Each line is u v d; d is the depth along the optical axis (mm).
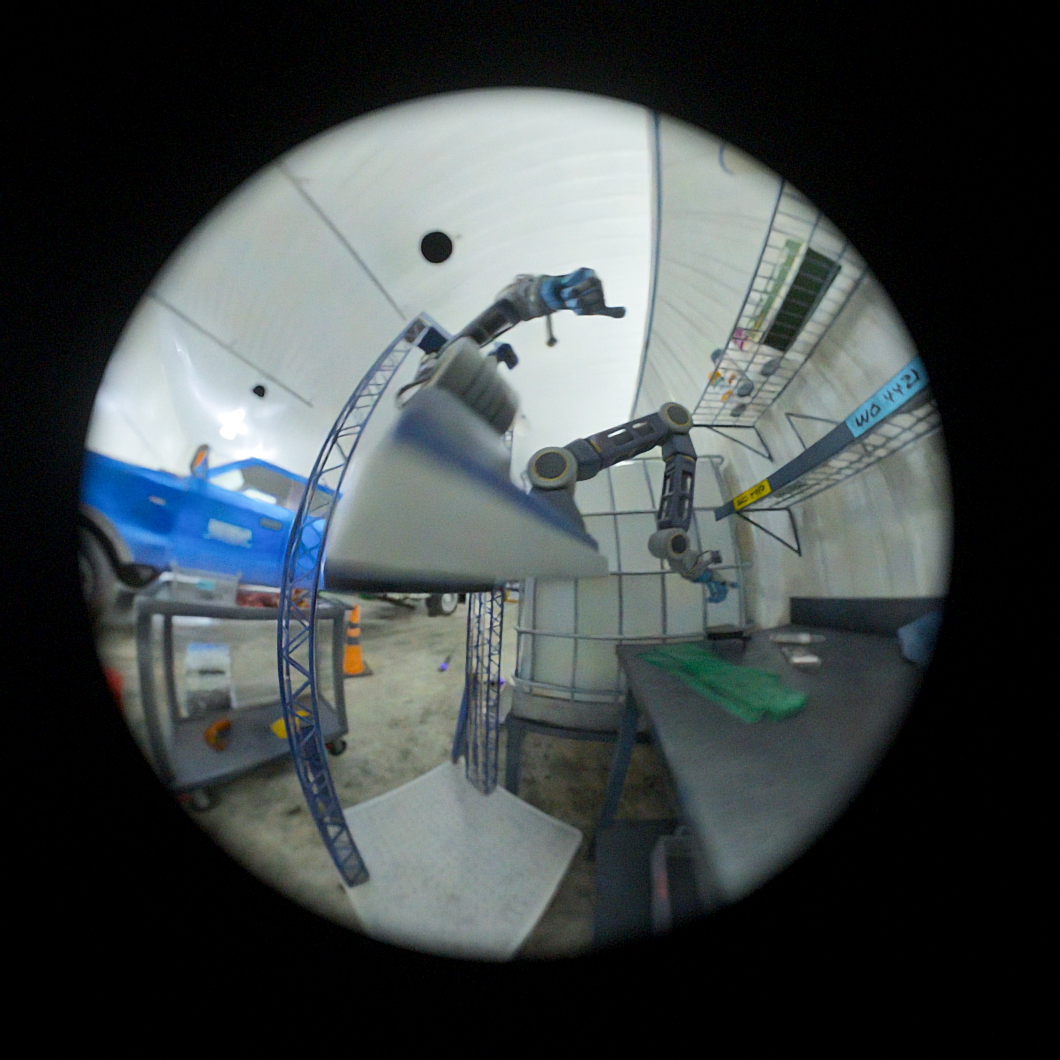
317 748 170
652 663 288
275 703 396
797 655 121
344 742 468
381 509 54
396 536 57
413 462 64
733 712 103
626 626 573
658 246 346
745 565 442
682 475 352
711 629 298
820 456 100
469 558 81
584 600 647
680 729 115
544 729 512
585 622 624
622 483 716
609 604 614
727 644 279
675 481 348
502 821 253
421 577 374
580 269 130
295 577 1465
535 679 614
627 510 653
